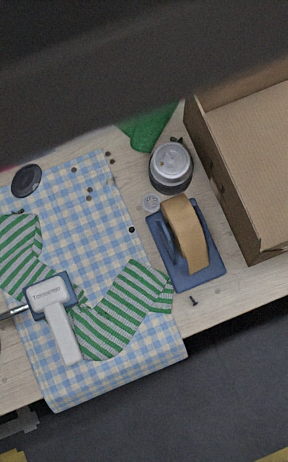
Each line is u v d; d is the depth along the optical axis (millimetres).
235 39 207
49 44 172
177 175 1492
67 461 2371
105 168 1611
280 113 1629
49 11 174
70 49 173
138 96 218
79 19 174
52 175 1608
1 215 1563
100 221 1590
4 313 1328
